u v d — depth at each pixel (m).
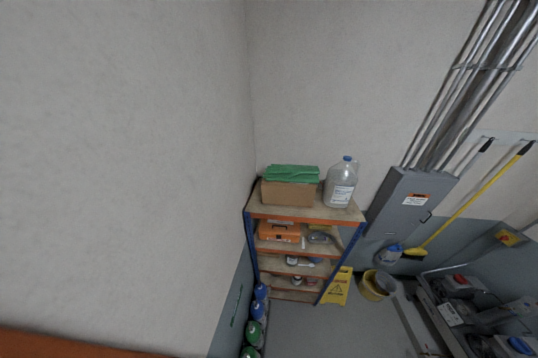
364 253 1.481
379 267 1.620
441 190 0.814
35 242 0.122
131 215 0.208
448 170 0.867
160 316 0.268
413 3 0.505
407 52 0.586
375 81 0.658
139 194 0.218
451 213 1.061
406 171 0.828
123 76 0.182
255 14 0.571
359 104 0.721
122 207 0.195
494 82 0.603
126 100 0.189
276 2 0.545
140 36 0.197
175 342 0.311
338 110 0.749
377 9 0.526
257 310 0.962
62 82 0.131
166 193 0.270
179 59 0.272
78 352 0.142
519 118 0.667
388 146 0.826
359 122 0.771
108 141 0.173
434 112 0.700
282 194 0.725
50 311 0.132
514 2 0.441
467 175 0.872
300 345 1.221
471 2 0.484
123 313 0.201
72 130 0.141
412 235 1.248
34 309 0.122
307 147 0.886
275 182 0.719
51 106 0.126
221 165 0.491
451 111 0.642
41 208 0.125
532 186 0.863
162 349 0.275
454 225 1.129
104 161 0.171
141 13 0.195
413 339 1.219
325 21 0.562
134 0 0.184
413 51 0.582
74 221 0.147
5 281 0.107
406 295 1.454
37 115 0.119
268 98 0.752
